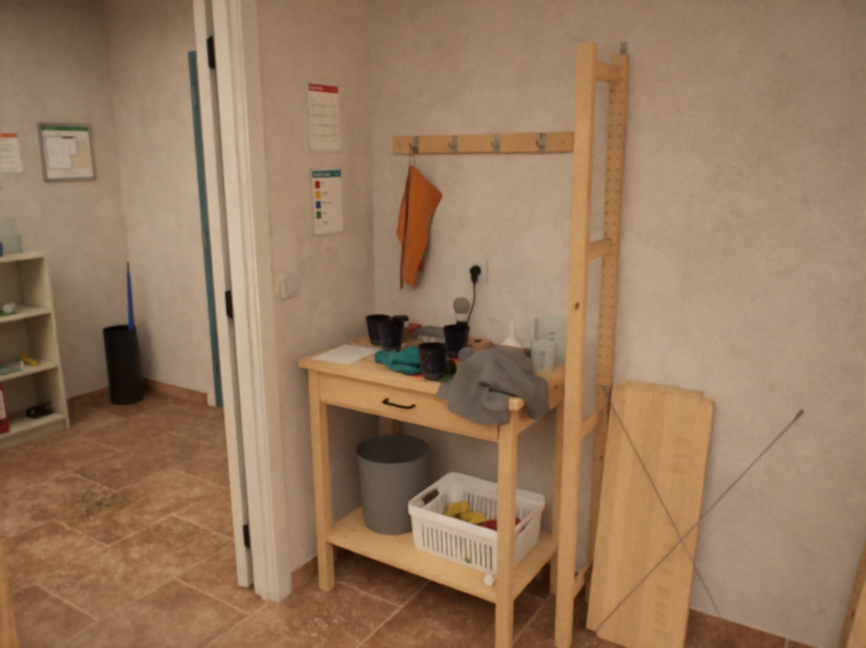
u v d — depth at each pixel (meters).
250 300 2.227
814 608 2.076
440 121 2.439
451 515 2.483
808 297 1.925
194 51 3.919
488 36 2.282
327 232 2.461
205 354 4.383
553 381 2.122
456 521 2.242
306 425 2.494
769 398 2.032
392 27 2.469
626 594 2.208
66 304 4.294
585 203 1.895
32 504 3.177
